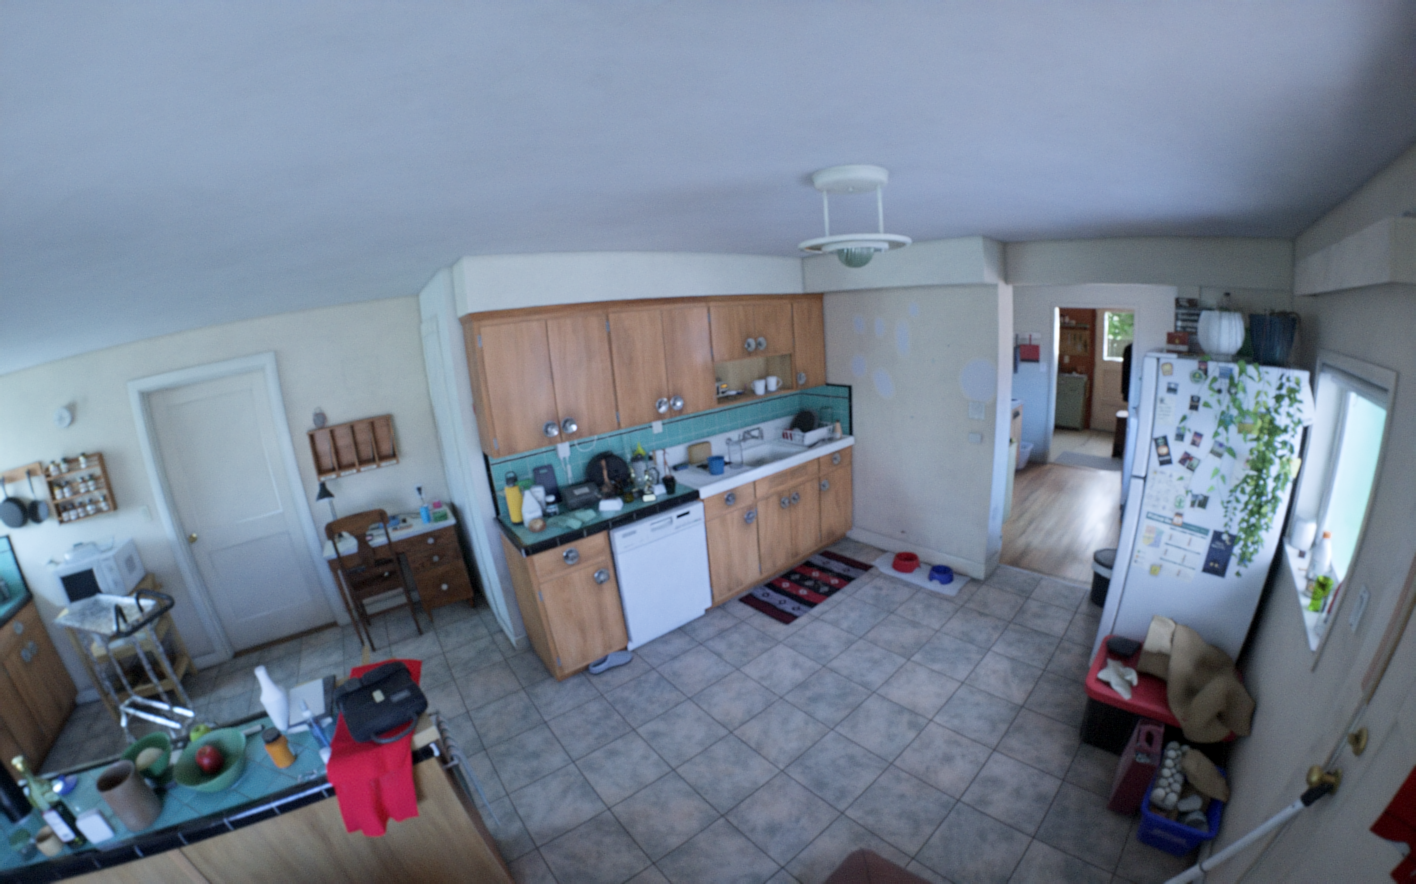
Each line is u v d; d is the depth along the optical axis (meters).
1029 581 3.214
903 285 3.077
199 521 2.296
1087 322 6.712
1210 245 1.950
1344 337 1.007
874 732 2.111
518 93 0.697
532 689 2.498
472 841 1.143
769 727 2.210
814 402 4.197
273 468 2.652
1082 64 0.615
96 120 0.286
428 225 1.432
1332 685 0.706
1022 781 1.681
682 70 0.708
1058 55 0.601
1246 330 1.721
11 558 1.209
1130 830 1.305
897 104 0.875
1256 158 0.828
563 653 2.489
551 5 0.473
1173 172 1.089
